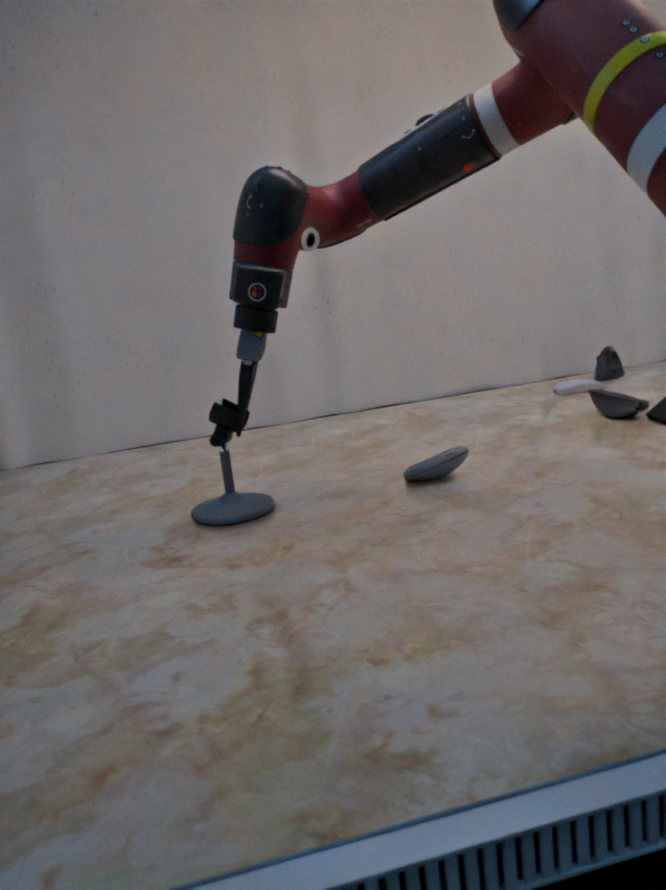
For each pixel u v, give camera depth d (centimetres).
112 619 84.6
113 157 158.6
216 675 70.2
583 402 161.6
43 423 165.2
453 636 72.0
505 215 180.4
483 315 184.5
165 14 155.4
